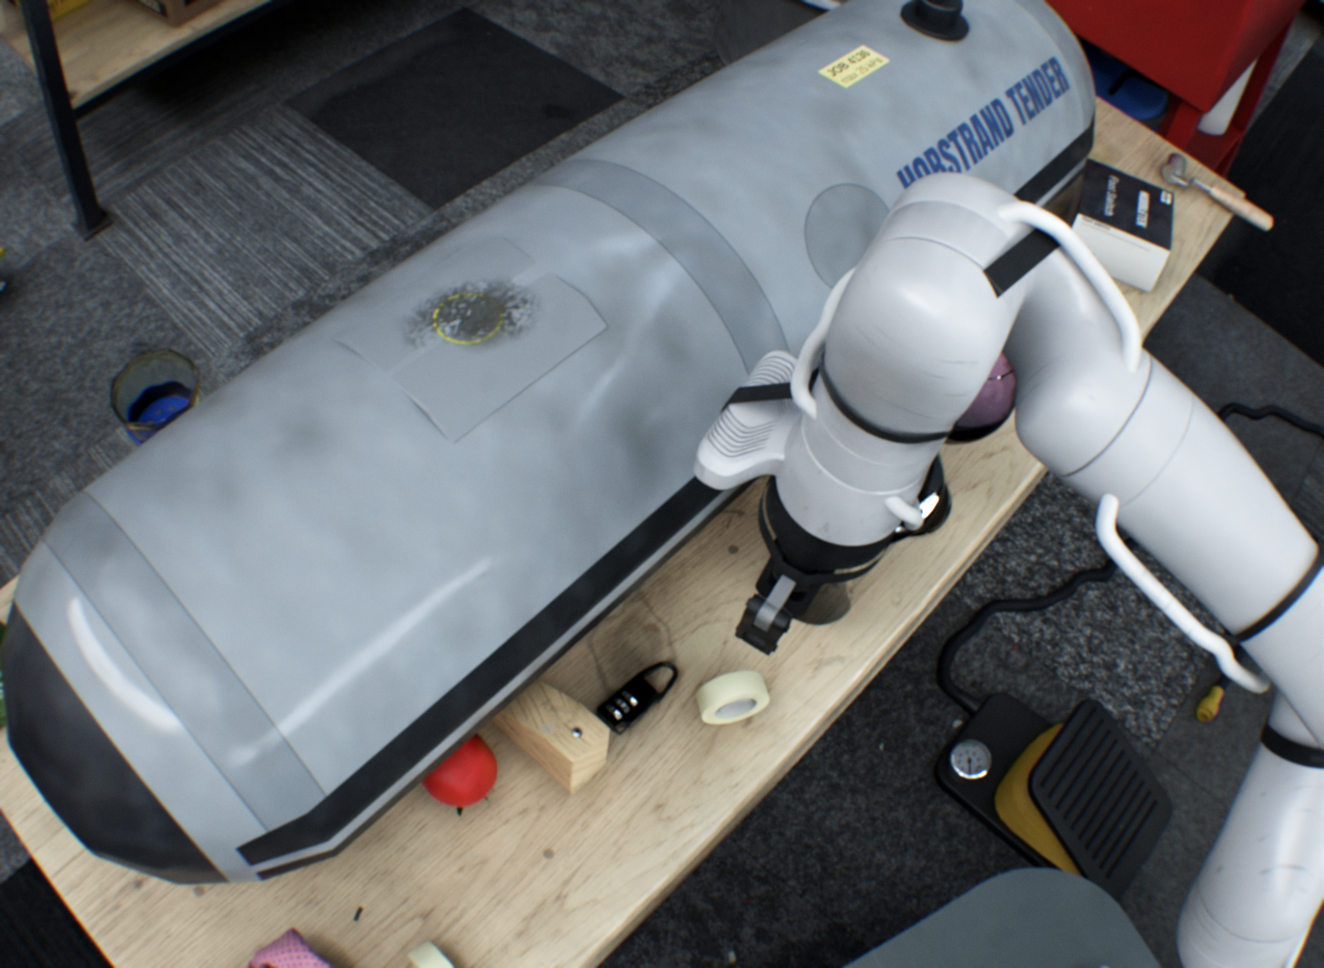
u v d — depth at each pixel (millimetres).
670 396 802
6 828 1310
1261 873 581
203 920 791
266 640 638
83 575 631
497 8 2475
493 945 812
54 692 613
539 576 749
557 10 2484
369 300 792
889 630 1004
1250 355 2048
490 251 801
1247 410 1937
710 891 1391
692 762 917
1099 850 1370
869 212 919
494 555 723
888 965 1062
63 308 1855
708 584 1016
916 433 519
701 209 850
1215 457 469
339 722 663
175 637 616
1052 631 1653
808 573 651
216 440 695
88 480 1654
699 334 818
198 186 2060
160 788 613
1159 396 467
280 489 673
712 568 1026
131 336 1829
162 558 636
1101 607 1684
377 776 694
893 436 520
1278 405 1978
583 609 787
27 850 1298
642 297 803
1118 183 1304
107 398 1749
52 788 627
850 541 614
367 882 830
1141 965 1066
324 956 789
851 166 918
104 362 1792
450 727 727
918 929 1087
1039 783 1354
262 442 692
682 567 1024
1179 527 476
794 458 599
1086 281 480
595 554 782
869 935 1368
